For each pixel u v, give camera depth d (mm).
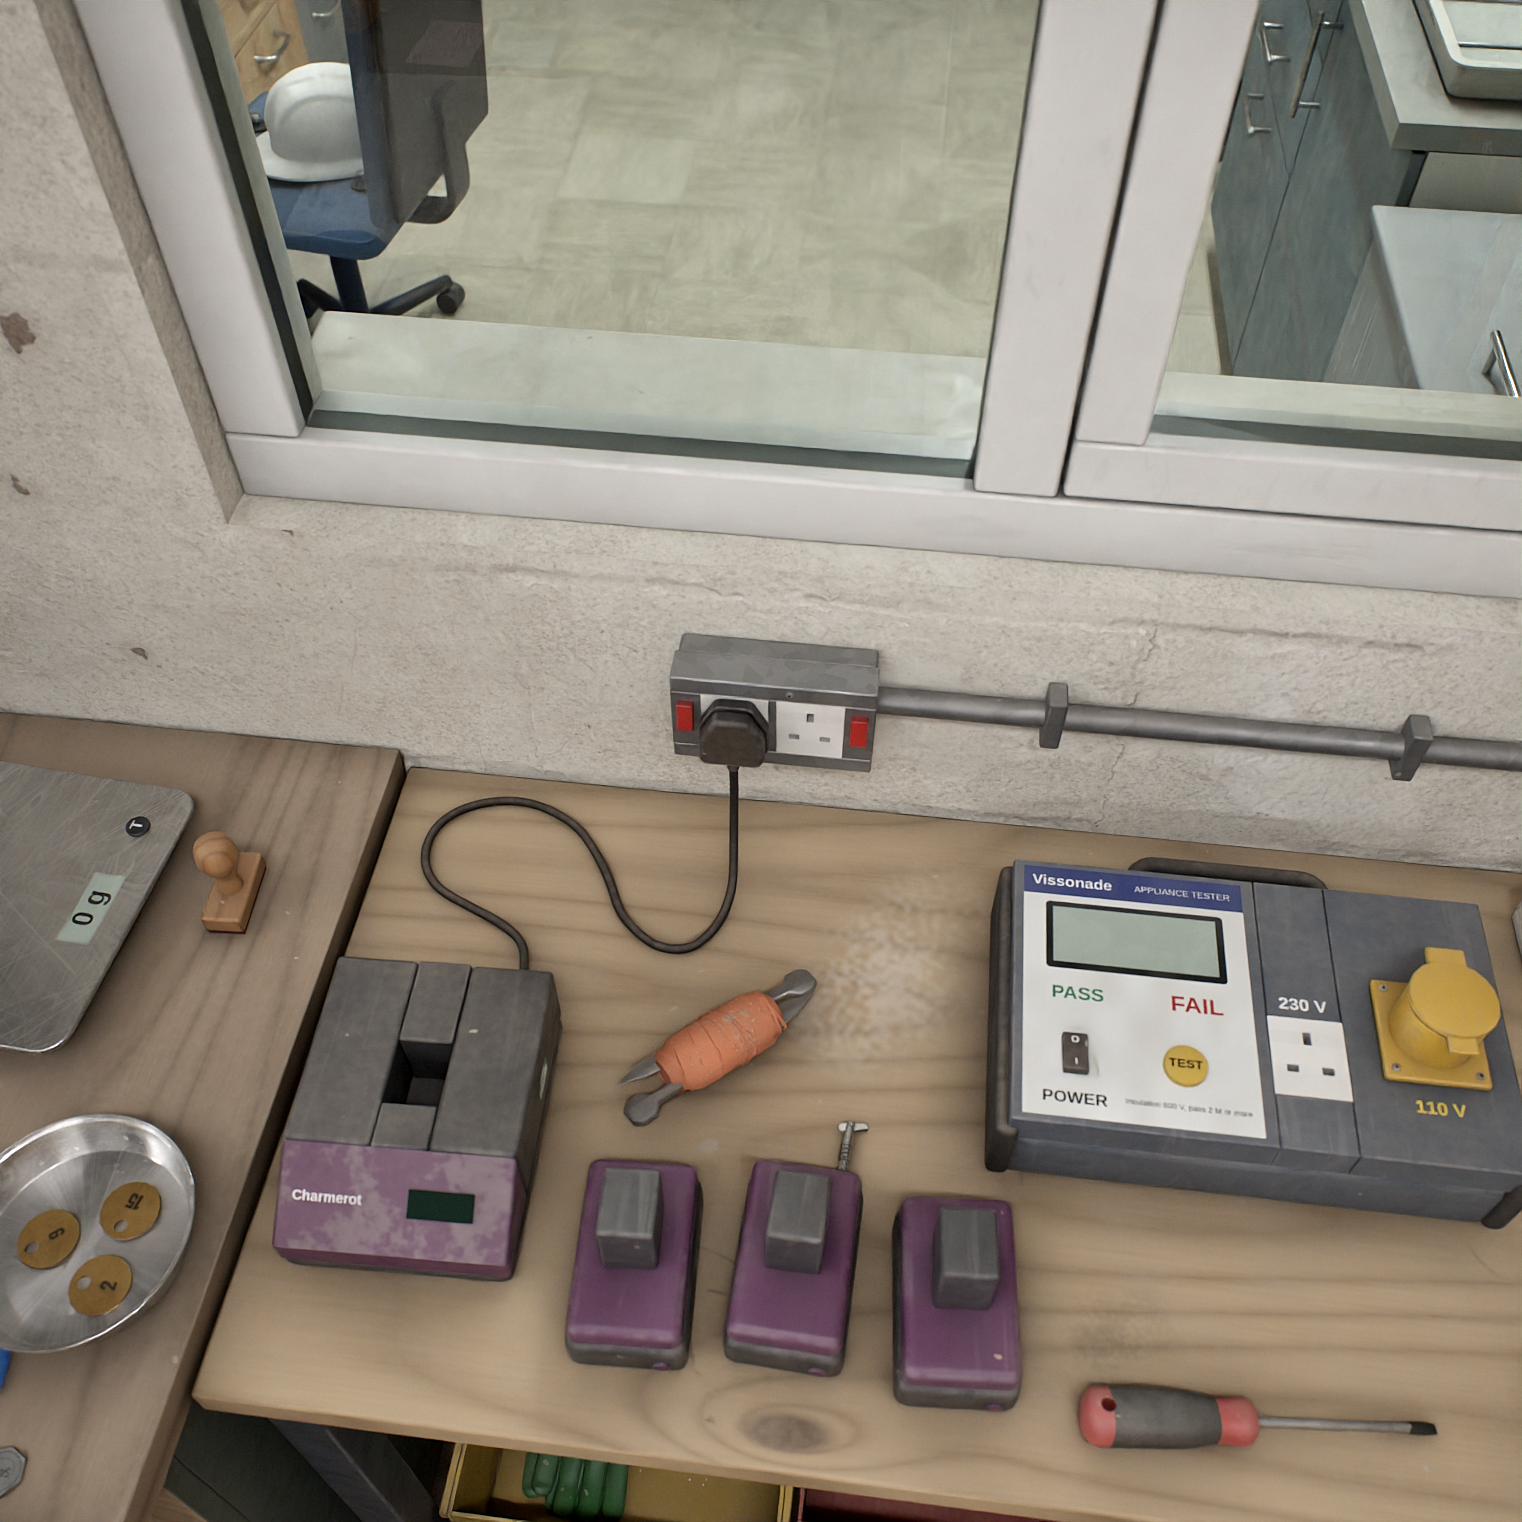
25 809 1121
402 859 1153
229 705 1186
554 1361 912
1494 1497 863
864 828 1172
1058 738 1058
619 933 1109
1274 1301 935
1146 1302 935
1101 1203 976
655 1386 903
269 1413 909
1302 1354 915
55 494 1025
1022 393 901
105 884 1077
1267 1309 932
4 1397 879
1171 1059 938
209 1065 1018
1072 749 1104
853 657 1038
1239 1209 974
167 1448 886
